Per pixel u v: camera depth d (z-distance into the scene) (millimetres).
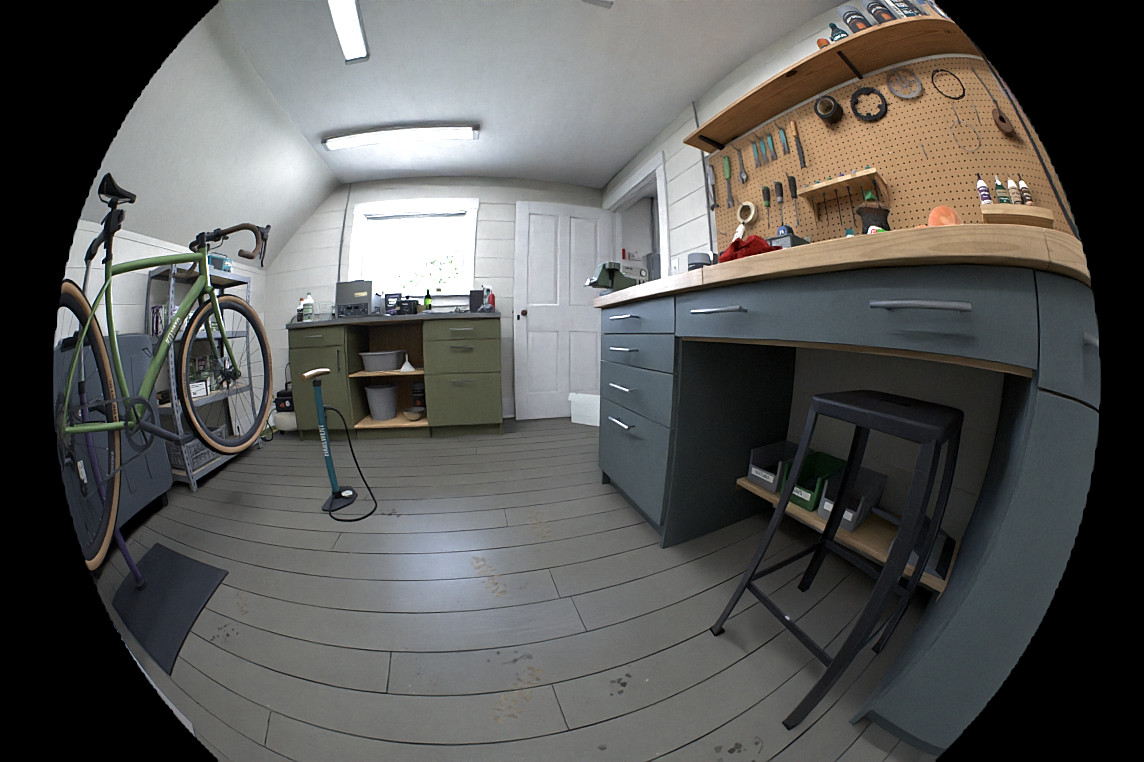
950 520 400
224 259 1121
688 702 395
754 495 1113
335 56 630
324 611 531
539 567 905
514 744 305
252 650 266
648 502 1052
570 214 2595
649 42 905
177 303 803
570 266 2678
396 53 800
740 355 971
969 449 381
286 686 236
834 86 547
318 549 784
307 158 1381
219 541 564
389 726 274
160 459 519
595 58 1066
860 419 352
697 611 678
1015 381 152
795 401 1091
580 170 2440
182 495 655
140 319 454
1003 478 135
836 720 199
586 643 600
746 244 596
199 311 548
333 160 1611
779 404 1079
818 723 218
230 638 245
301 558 706
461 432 2261
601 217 2676
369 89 1008
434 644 544
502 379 2801
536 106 1509
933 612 219
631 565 913
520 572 877
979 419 354
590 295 2759
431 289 2531
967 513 342
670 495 957
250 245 1466
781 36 608
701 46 865
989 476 248
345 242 2152
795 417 1091
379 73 907
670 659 528
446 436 2228
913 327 270
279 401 1820
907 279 267
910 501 242
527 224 2507
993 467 229
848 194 697
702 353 916
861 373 796
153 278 503
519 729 345
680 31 788
